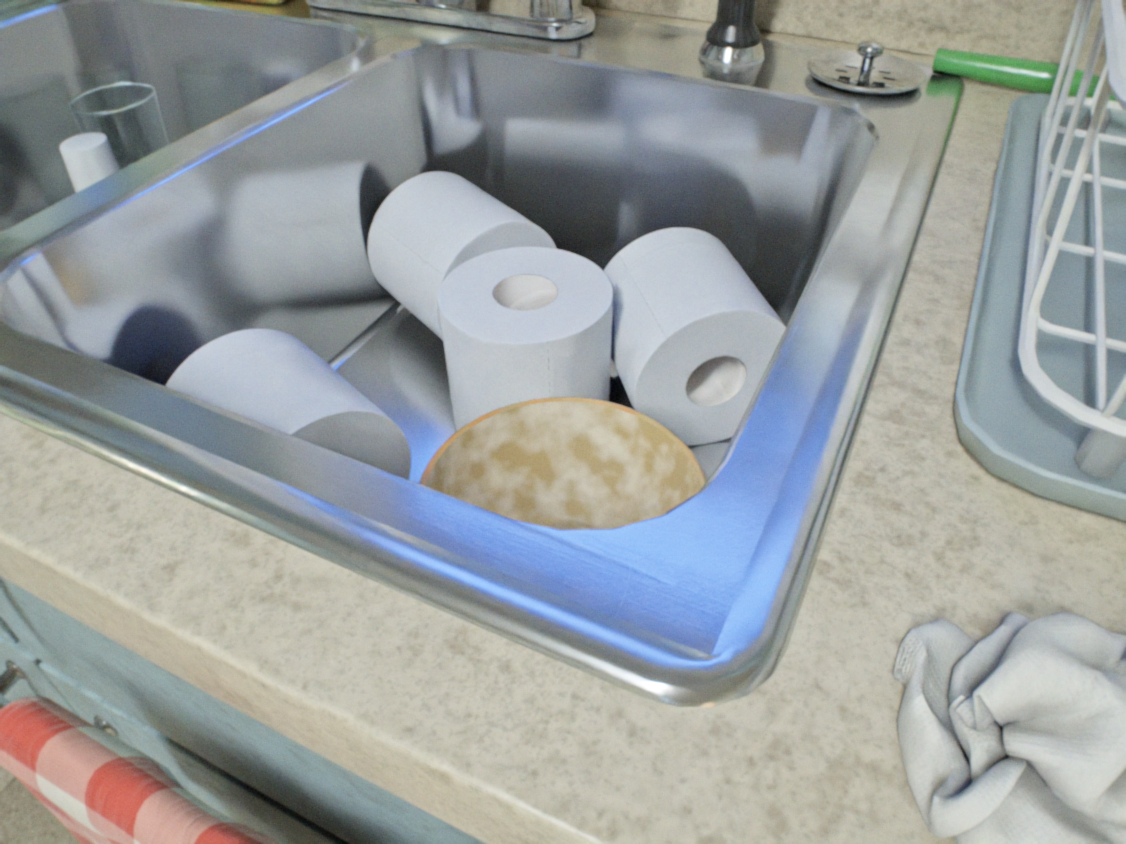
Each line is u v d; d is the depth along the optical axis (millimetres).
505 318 480
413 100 614
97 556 249
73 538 254
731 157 564
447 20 630
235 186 488
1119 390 247
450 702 213
